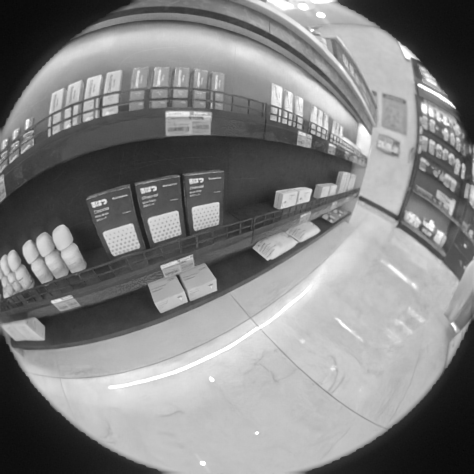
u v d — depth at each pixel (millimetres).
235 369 324
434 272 515
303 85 364
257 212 474
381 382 160
